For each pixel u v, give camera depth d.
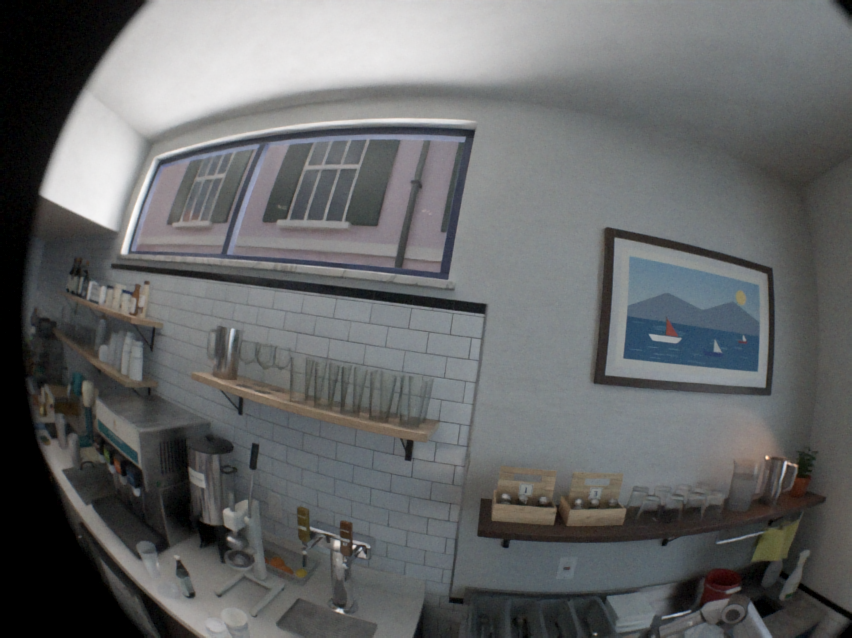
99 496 0.638
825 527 0.836
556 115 1.369
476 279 1.268
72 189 0.757
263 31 0.835
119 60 0.528
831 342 1.135
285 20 0.811
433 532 1.143
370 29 0.950
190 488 0.868
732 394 1.208
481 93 1.347
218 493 0.904
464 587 1.107
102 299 1.124
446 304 1.256
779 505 0.936
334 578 0.889
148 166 1.392
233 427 1.186
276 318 1.249
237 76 1.071
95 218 1.055
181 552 0.745
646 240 1.266
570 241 1.288
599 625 0.901
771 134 1.082
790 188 1.348
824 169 1.097
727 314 1.238
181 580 0.540
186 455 0.960
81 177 0.811
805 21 0.428
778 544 0.829
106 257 1.306
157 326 1.192
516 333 1.242
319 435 1.191
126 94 0.809
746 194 1.331
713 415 1.198
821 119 0.813
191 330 1.241
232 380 1.072
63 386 1.055
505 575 1.116
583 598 1.046
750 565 1.064
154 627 0.356
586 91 1.232
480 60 1.135
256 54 0.962
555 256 1.280
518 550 1.133
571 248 1.284
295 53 1.019
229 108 1.309
